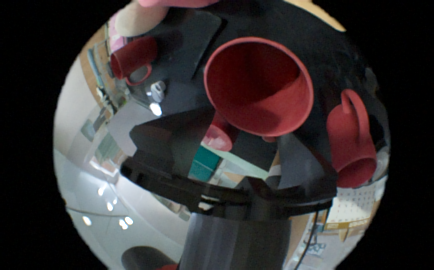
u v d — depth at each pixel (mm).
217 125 153
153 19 52
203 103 240
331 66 57
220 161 853
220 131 156
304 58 77
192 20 79
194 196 58
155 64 190
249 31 83
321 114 119
